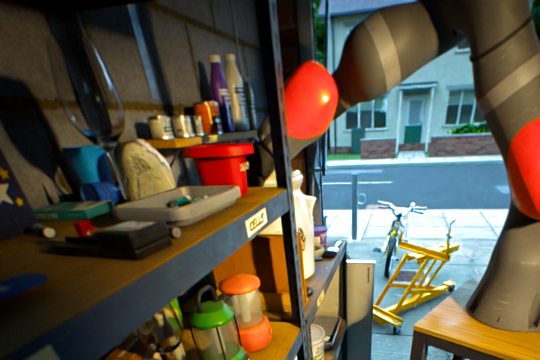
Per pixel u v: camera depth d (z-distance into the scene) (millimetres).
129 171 612
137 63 863
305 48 1553
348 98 799
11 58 592
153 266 357
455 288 3204
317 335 1429
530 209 761
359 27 682
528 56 663
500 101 709
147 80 899
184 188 622
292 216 777
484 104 738
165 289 373
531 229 854
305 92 716
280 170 745
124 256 375
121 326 317
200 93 1130
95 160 659
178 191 613
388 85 736
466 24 656
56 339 256
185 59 1042
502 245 887
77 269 361
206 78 1156
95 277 338
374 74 706
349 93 783
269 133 767
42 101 648
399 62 697
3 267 380
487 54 668
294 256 820
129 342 735
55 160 682
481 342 879
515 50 656
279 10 1473
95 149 654
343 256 1656
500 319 917
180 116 867
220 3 1199
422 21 693
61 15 661
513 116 707
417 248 2691
